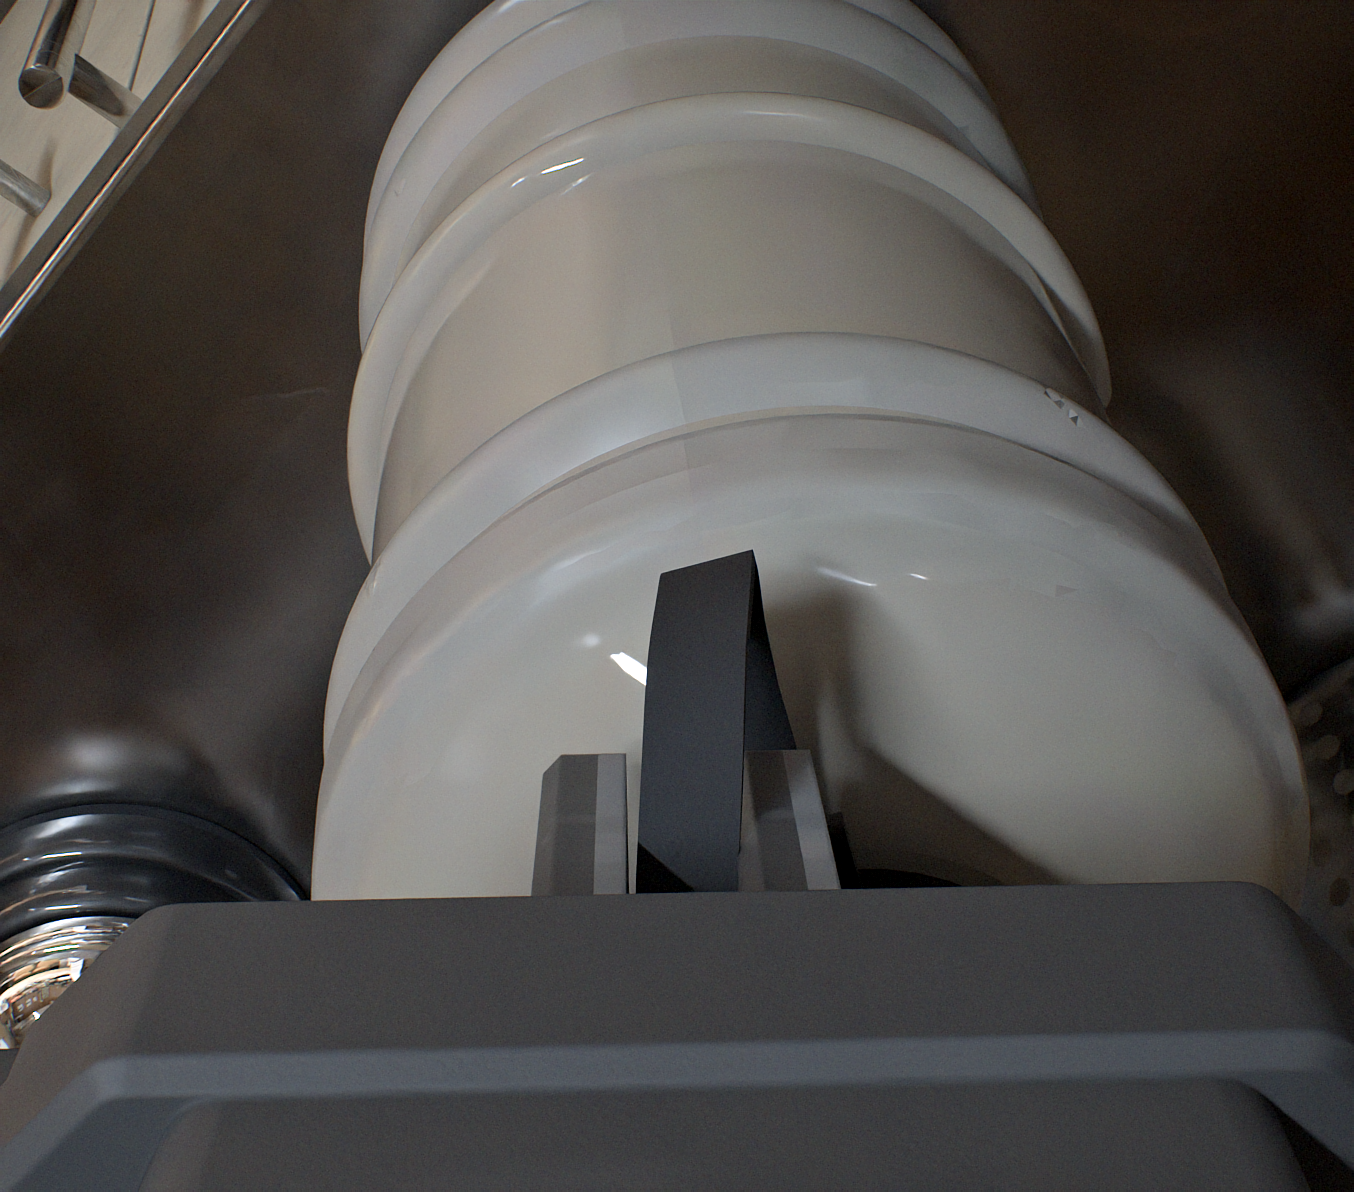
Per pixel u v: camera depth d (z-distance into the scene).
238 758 0.560
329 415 0.512
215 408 0.508
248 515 0.524
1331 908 0.516
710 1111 0.167
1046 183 0.497
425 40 0.468
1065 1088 0.169
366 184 0.483
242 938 0.185
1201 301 0.516
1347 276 0.516
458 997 0.176
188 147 0.475
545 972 0.179
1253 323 0.520
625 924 0.186
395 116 0.476
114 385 0.503
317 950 0.183
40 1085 0.177
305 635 0.542
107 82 0.604
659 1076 0.169
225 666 0.545
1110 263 0.509
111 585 0.530
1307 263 0.514
